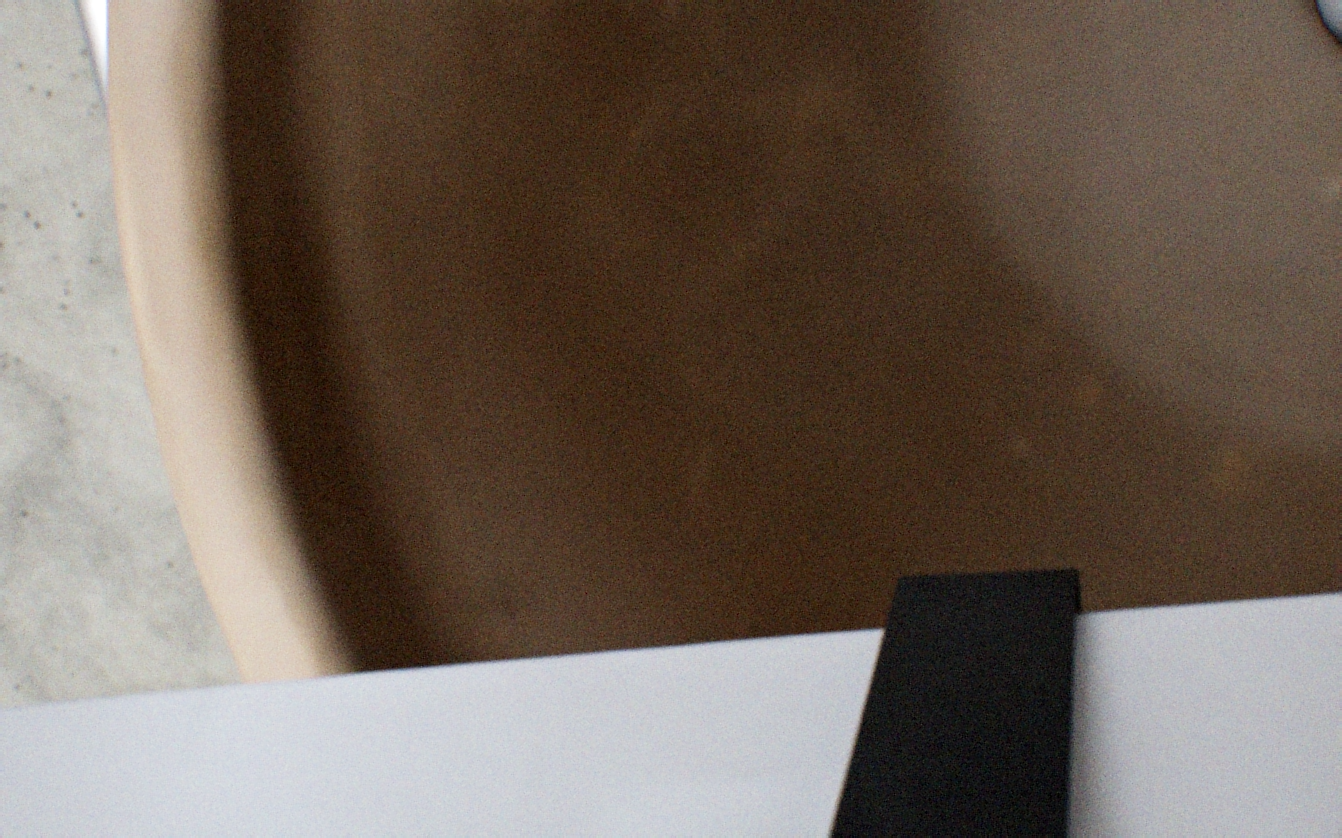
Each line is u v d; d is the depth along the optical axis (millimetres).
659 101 341
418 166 303
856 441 360
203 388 266
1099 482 377
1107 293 384
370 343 297
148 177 262
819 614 345
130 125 261
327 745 82
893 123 371
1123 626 85
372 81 295
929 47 374
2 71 1297
